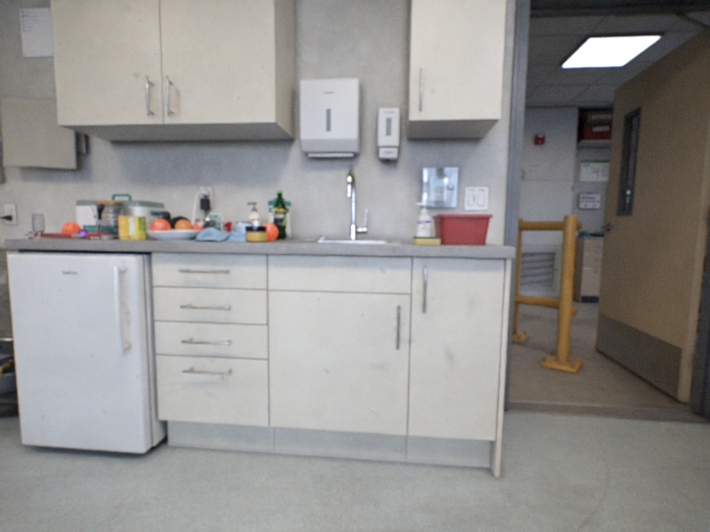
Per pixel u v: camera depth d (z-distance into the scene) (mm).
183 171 2100
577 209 5692
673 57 2314
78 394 1561
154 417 1619
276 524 1251
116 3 1711
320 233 2061
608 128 5269
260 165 2056
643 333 2535
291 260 1494
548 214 5488
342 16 1939
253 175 2065
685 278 2166
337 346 1511
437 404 1495
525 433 1837
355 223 1963
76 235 1623
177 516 1280
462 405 1486
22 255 1526
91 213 1822
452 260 1435
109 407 1553
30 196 2202
